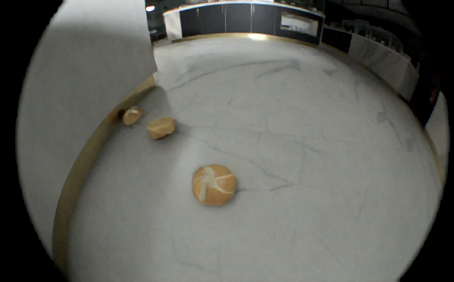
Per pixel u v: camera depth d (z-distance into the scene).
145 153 0.402
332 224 0.236
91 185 0.295
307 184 0.322
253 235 0.248
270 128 0.468
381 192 0.250
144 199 0.297
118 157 0.388
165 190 0.320
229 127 0.474
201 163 0.378
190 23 2.264
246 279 0.177
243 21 2.169
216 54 1.233
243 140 0.433
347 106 0.594
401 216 0.143
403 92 0.963
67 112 0.201
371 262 0.106
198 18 2.169
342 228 0.221
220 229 0.259
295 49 1.685
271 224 0.262
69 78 0.173
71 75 0.178
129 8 0.293
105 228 0.212
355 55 2.241
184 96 0.636
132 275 0.143
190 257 0.210
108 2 0.157
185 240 0.237
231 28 2.328
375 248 0.133
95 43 0.230
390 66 1.076
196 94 0.642
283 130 0.460
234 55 1.175
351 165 0.345
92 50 0.232
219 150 0.408
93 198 0.265
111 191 0.297
